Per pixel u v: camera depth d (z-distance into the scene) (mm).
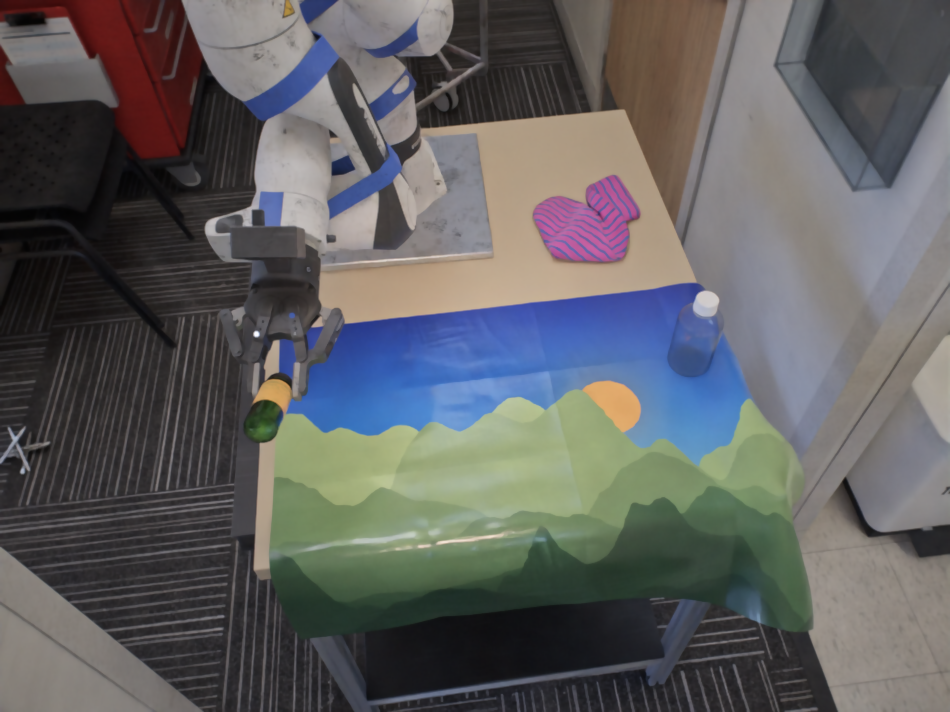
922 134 1049
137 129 2472
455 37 3332
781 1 1401
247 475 1012
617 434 1034
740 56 1598
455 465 1007
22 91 2295
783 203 1476
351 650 1743
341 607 980
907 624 1754
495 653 1509
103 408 2167
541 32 3343
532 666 1493
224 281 2461
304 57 793
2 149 2021
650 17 2157
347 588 954
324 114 835
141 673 1187
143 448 2083
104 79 2296
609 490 977
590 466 1004
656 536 970
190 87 2703
